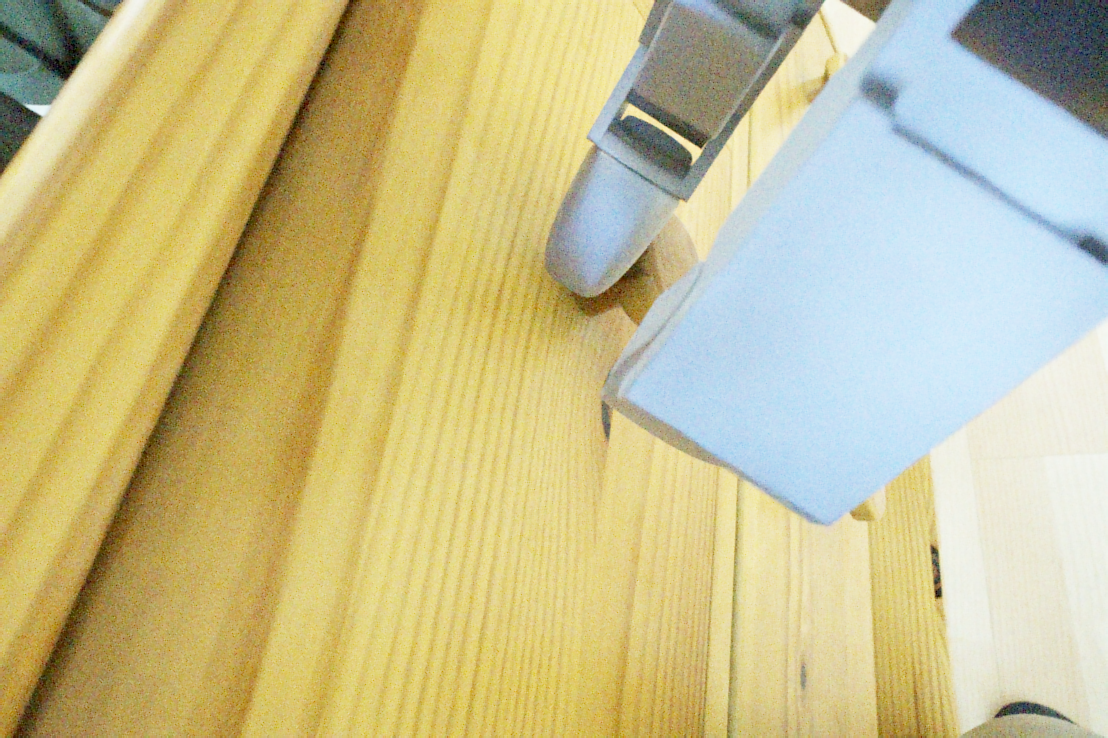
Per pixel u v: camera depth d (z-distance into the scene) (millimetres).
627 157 129
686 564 202
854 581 349
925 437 55
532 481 150
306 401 108
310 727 100
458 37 153
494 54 163
